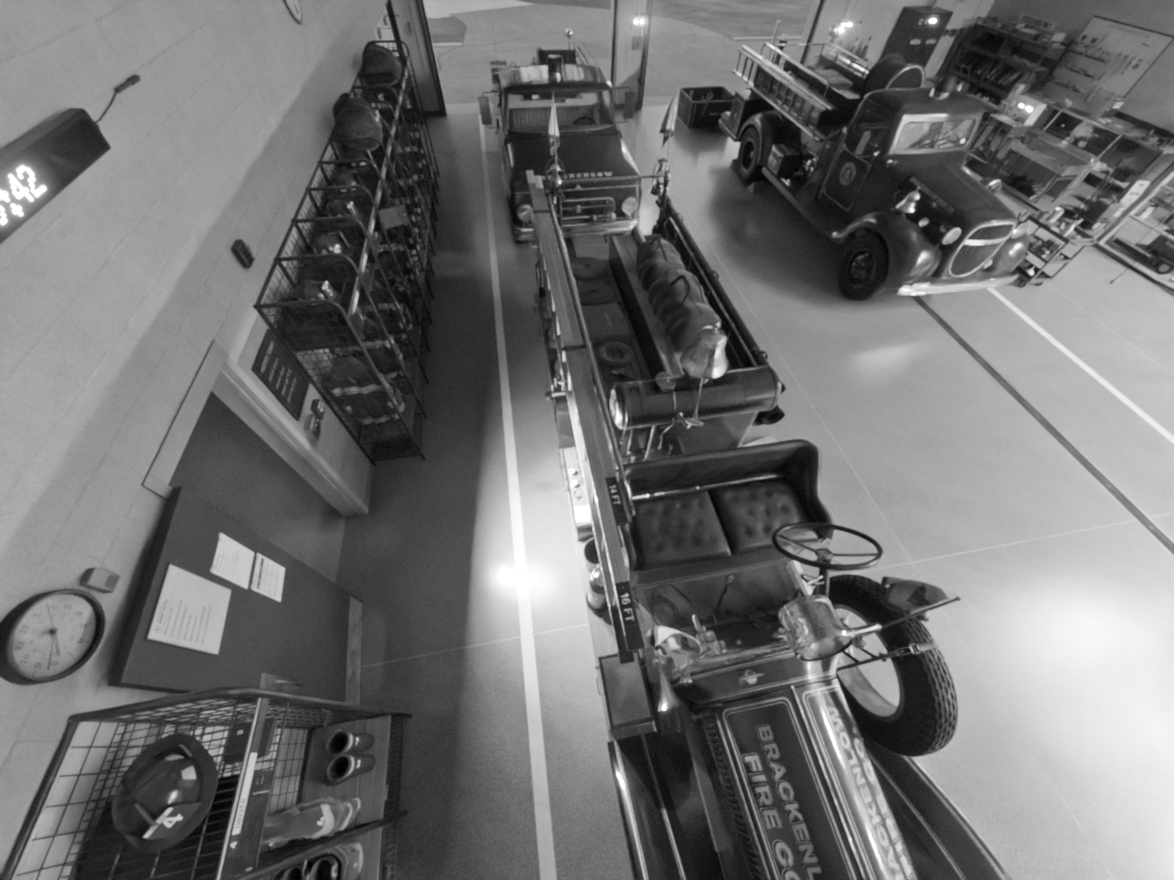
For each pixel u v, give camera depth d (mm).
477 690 3400
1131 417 5246
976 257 5559
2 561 1404
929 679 2178
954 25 11124
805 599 1851
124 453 1867
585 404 2680
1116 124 8752
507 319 6100
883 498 4505
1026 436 5037
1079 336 6138
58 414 1629
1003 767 3178
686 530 2623
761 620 2816
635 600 2902
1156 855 2911
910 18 10482
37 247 1635
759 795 1990
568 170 6009
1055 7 9723
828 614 1796
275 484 4455
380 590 3842
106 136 1988
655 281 3701
